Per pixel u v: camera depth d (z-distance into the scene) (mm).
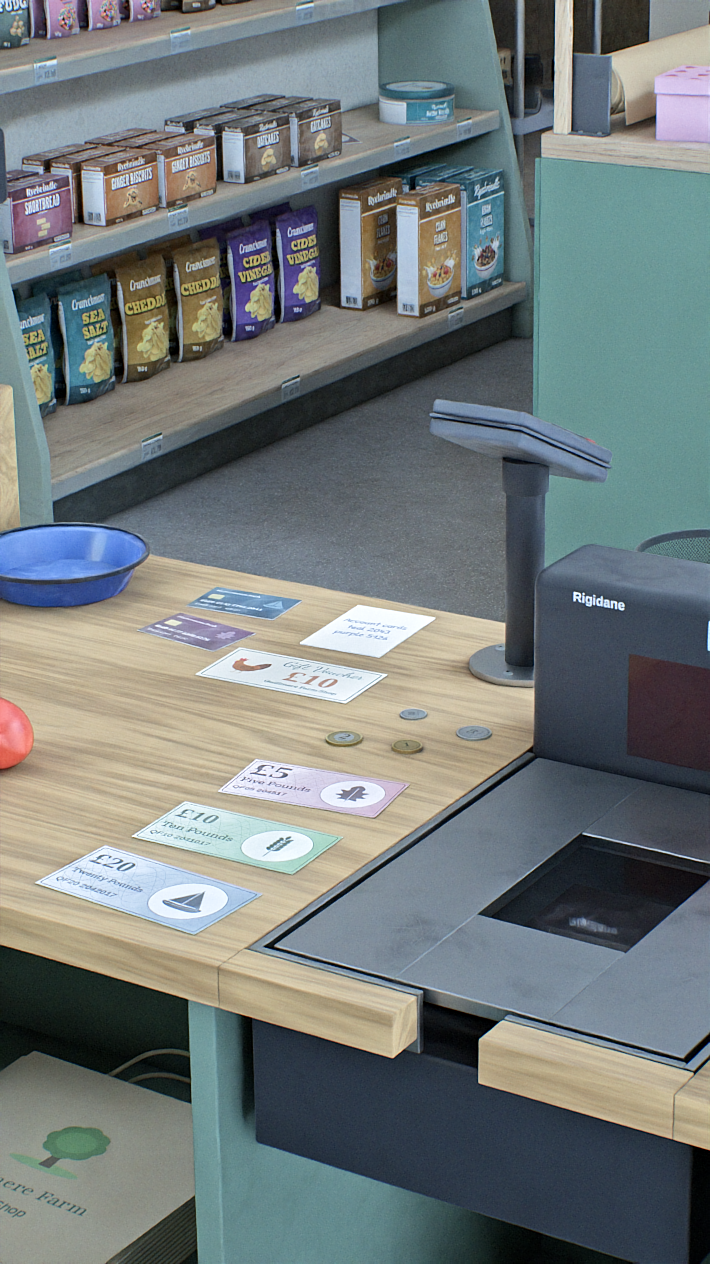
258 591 2430
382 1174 1776
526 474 2169
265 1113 1815
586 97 4528
